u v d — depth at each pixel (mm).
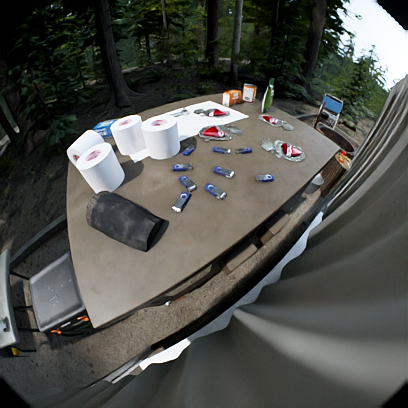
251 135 518
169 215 324
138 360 546
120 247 280
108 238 289
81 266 248
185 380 93
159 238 294
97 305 209
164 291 239
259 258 1193
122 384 134
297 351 59
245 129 544
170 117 393
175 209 323
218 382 76
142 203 341
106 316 200
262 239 713
